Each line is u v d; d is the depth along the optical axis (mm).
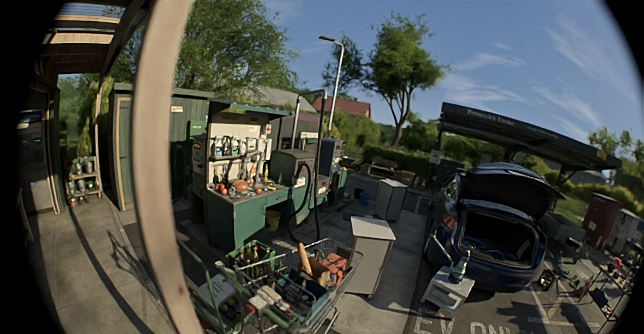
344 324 1755
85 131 2622
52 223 1287
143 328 1019
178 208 3266
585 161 3852
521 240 2290
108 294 1099
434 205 3978
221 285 1546
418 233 4073
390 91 16783
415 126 18977
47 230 1114
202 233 2769
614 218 2958
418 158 8874
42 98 1144
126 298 1196
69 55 1092
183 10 319
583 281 2001
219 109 2085
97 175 2595
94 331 664
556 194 1612
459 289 1845
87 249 1408
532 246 2102
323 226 3835
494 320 1713
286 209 3184
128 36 1059
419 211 5423
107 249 1622
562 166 5379
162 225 428
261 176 3250
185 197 3650
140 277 1538
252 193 2443
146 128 349
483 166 2266
